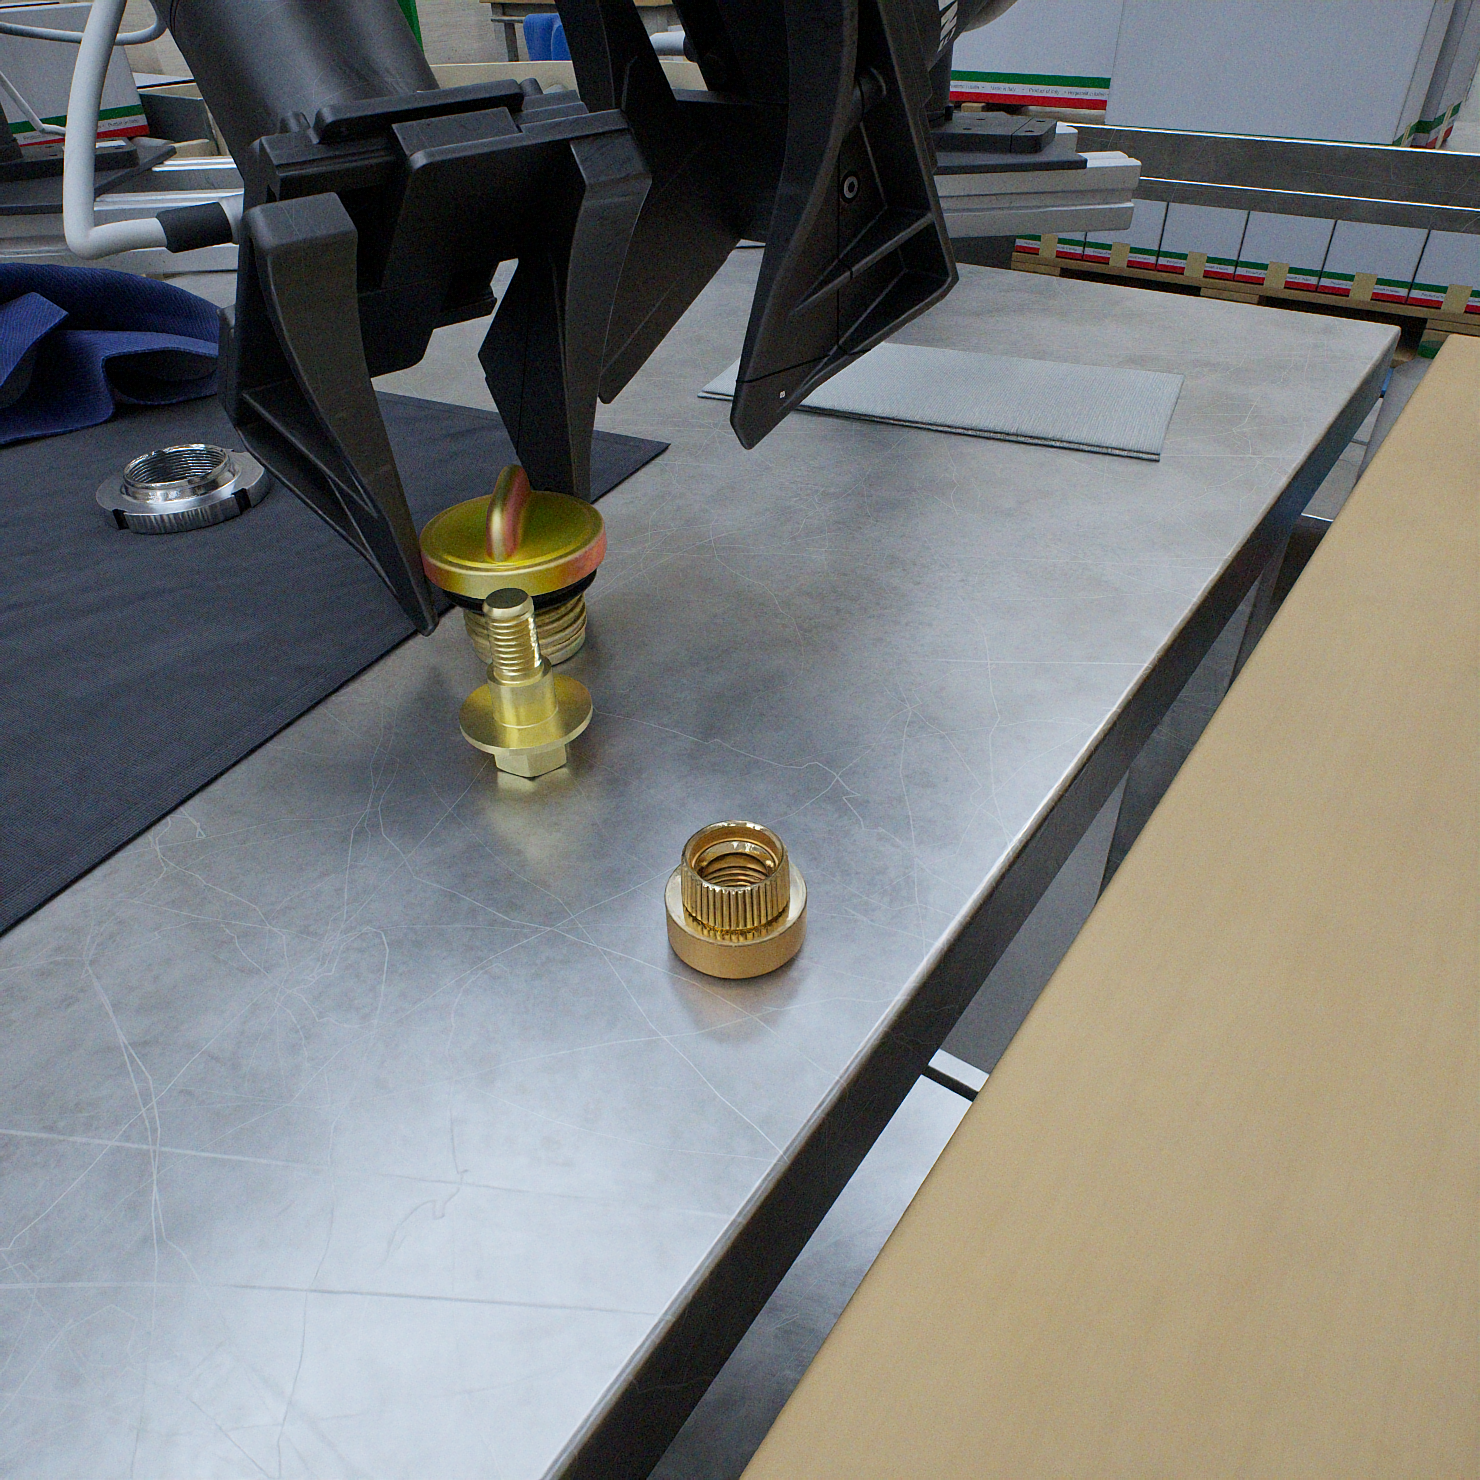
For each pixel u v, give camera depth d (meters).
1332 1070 0.205
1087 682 0.307
